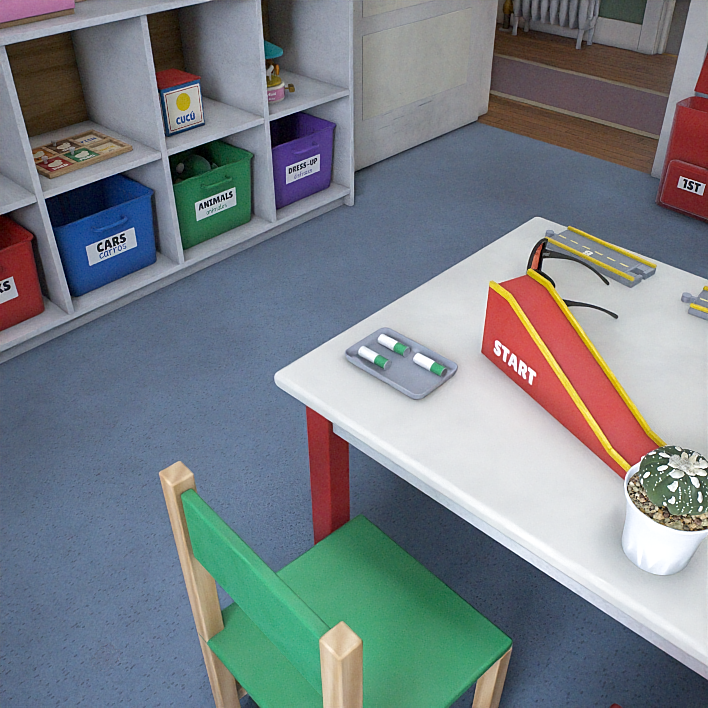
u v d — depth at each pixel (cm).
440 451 89.3
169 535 144.4
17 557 140.0
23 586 134.7
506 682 119.8
